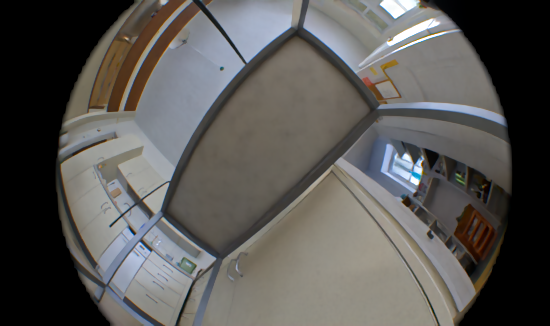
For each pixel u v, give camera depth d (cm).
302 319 18.2
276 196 57.6
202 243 68.0
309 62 39.4
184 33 81.3
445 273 19.0
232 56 210.2
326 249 29.1
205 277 93.5
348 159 181.9
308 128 48.2
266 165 53.0
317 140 49.7
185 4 80.9
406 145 129.2
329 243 29.7
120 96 31.3
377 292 13.2
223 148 50.5
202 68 214.5
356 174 124.9
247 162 52.5
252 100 44.6
